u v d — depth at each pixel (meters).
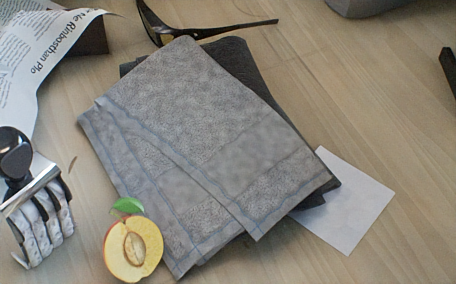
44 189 0.419
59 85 0.588
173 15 0.660
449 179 0.536
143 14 0.603
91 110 0.552
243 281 0.468
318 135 0.562
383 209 0.514
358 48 0.638
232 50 0.572
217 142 0.496
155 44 0.623
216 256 0.480
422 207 0.517
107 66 0.607
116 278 0.466
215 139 0.498
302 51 0.632
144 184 0.489
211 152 0.490
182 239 0.460
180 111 0.516
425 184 0.532
